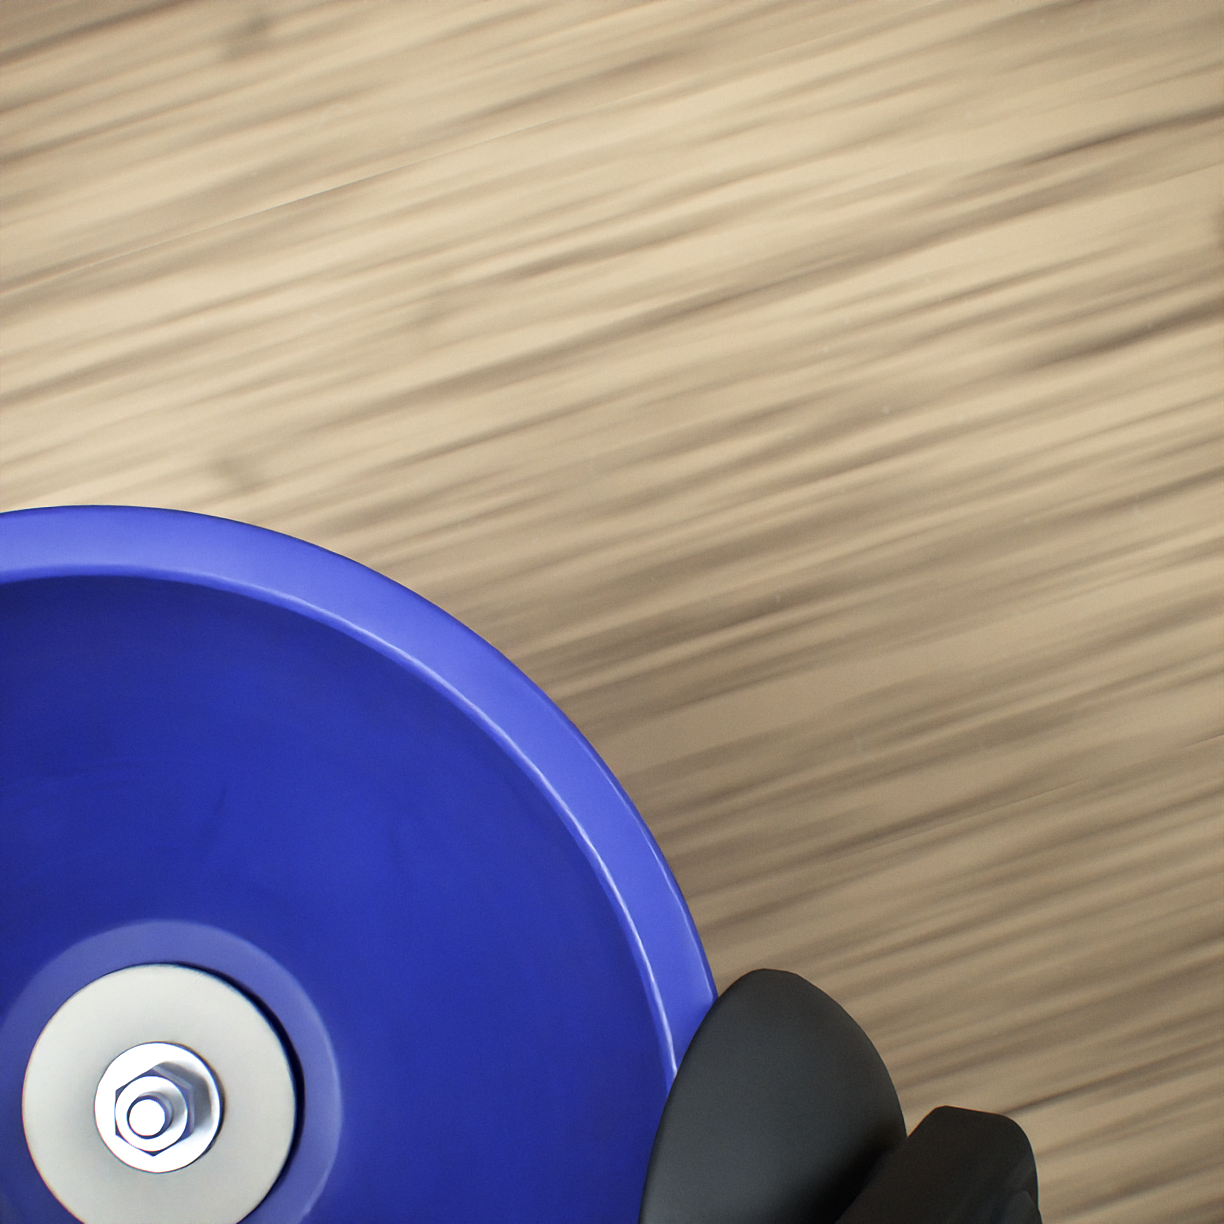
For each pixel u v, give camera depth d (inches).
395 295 15.01
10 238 14.98
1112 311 15.09
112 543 10.23
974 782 15.01
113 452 14.96
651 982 10.23
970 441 15.05
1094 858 15.02
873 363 15.05
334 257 15.01
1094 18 15.12
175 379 14.98
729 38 15.08
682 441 15.02
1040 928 15.00
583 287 15.03
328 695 11.03
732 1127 9.88
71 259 14.98
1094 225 15.10
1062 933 15.00
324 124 15.02
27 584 10.35
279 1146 11.95
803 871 14.98
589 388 15.02
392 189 15.02
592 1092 11.07
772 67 15.08
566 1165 11.22
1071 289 15.08
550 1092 11.32
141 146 15.00
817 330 15.05
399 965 11.78
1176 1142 14.99
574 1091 11.18
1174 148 15.11
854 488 15.04
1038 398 15.07
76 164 14.99
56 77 15.00
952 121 15.09
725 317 15.04
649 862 10.24
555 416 15.01
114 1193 11.93
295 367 14.99
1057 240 15.09
